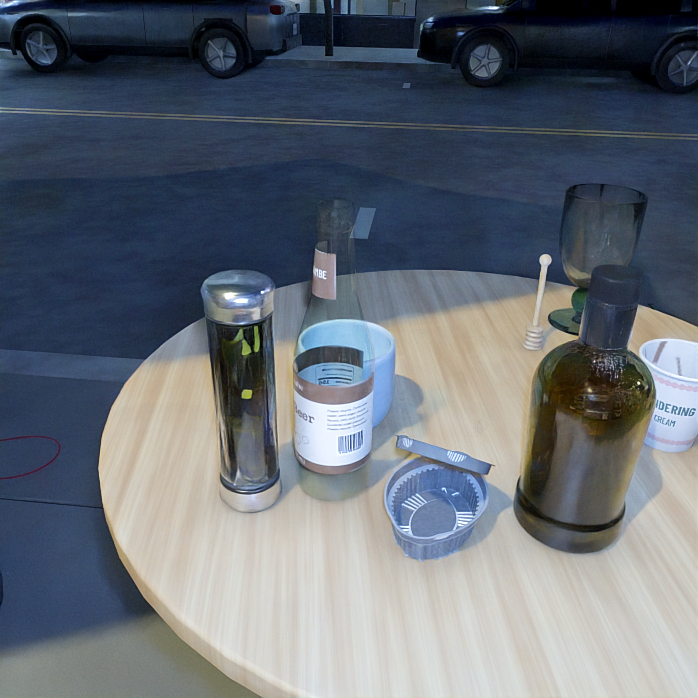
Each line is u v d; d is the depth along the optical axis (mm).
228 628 422
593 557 481
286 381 688
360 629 423
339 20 14354
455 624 428
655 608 442
